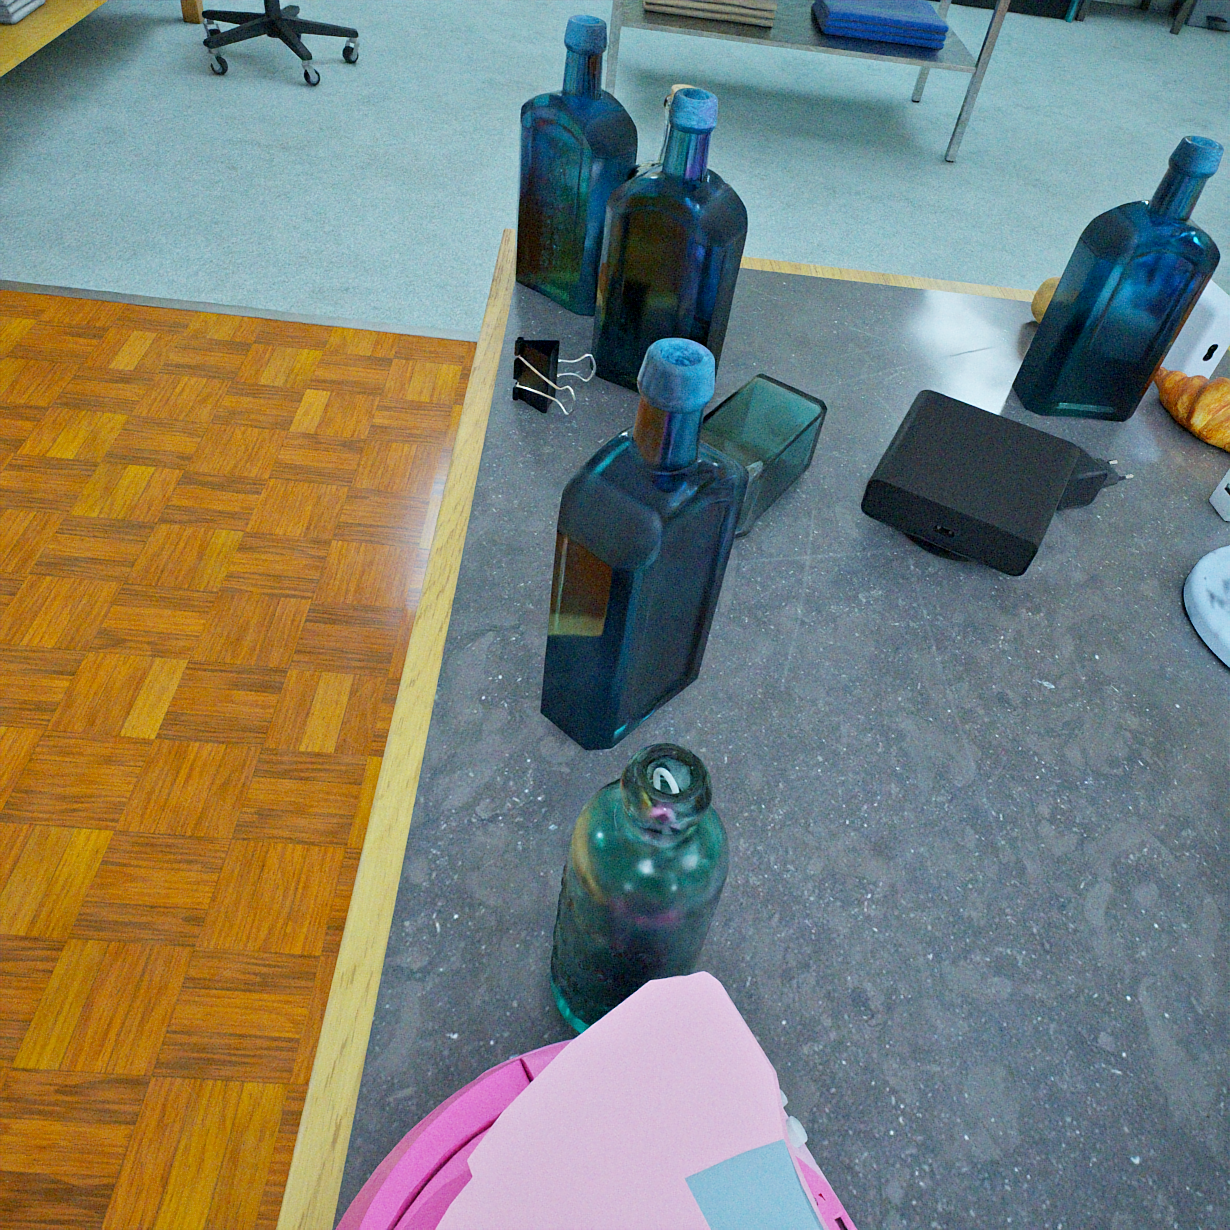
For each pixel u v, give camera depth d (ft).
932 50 10.946
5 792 4.380
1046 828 1.812
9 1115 3.497
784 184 10.315
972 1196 1.360
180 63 10.768
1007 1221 1.343
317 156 9.477
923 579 2.265
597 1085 0.928
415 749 1.780
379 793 1.708
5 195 8.227
